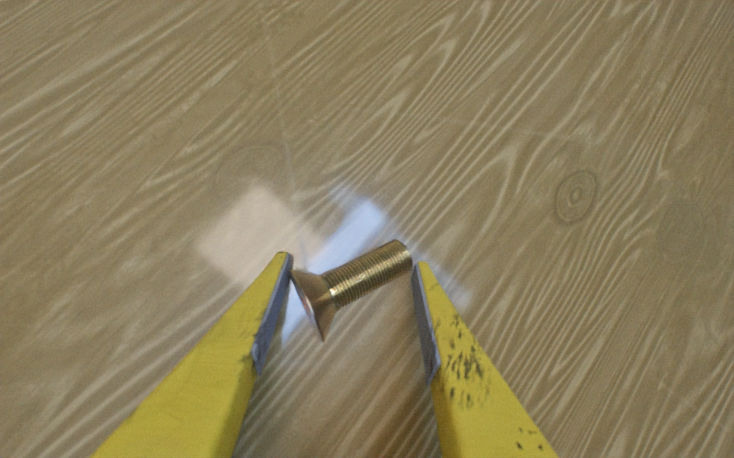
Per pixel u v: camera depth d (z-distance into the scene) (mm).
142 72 124
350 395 120
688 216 164
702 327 155
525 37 163
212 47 131
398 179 137
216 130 126
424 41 151
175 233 117
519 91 157
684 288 156
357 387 120
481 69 155
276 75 134
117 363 107
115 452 57
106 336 108
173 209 118
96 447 103
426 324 93
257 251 122
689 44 185
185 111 125
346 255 128
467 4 159
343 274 108
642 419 141
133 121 121
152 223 116
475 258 138
